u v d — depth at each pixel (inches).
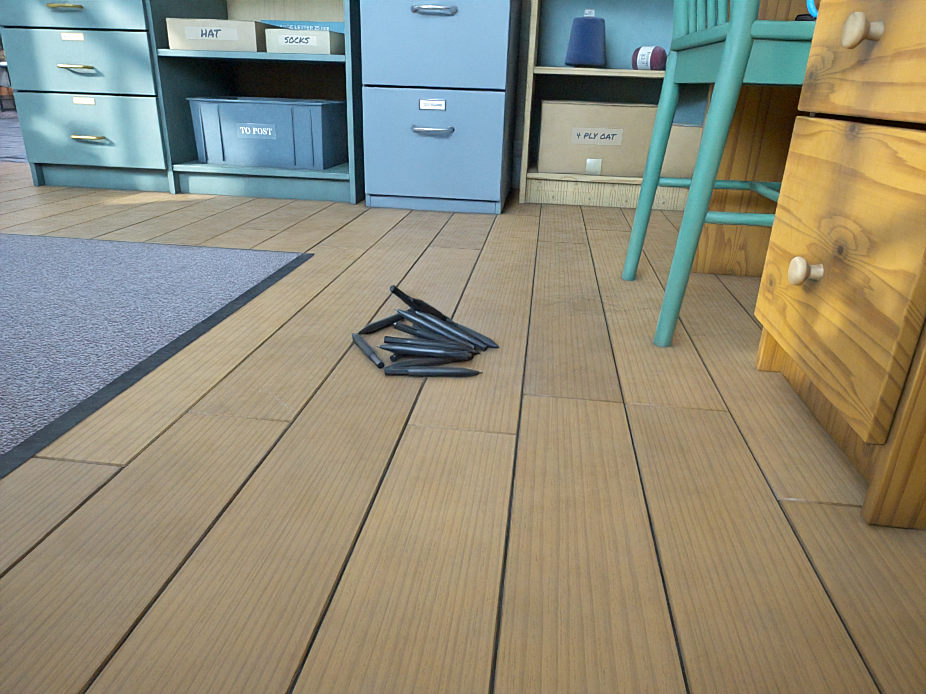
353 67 75.76
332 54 76.40
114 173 84.69
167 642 17.98
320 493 24.64
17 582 19.89
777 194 44.54
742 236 54.29
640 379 35.21
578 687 17.07
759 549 22.46
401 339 36.31
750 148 51.70
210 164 83.63
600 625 19.06
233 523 22.83
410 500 24.42
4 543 21.50
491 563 21.36
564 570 21.17
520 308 45.66
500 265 56.23
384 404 31.54
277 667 17.34
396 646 18.11
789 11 47.92
